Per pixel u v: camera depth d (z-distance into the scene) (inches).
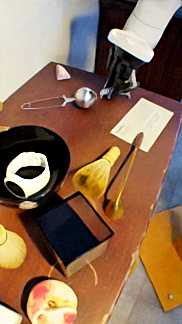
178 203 50.05
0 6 17.29
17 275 13.24
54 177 16.56
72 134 20.38
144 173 18.27
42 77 25.49
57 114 21.84
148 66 37.91
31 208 14.67
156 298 38.00
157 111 22.78
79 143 19.80
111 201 15.44
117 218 15.82
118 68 20.09
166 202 50.11
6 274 13.22
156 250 43.10
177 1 13.67
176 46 33.19
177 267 41.06
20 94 23.50
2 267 13.46
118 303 37.45
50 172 16.94
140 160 19.02
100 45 39.00
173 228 45.94
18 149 17.25
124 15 33.24
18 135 16.72
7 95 23.96
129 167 16.94
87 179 16.00
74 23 29.98
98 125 21.20
